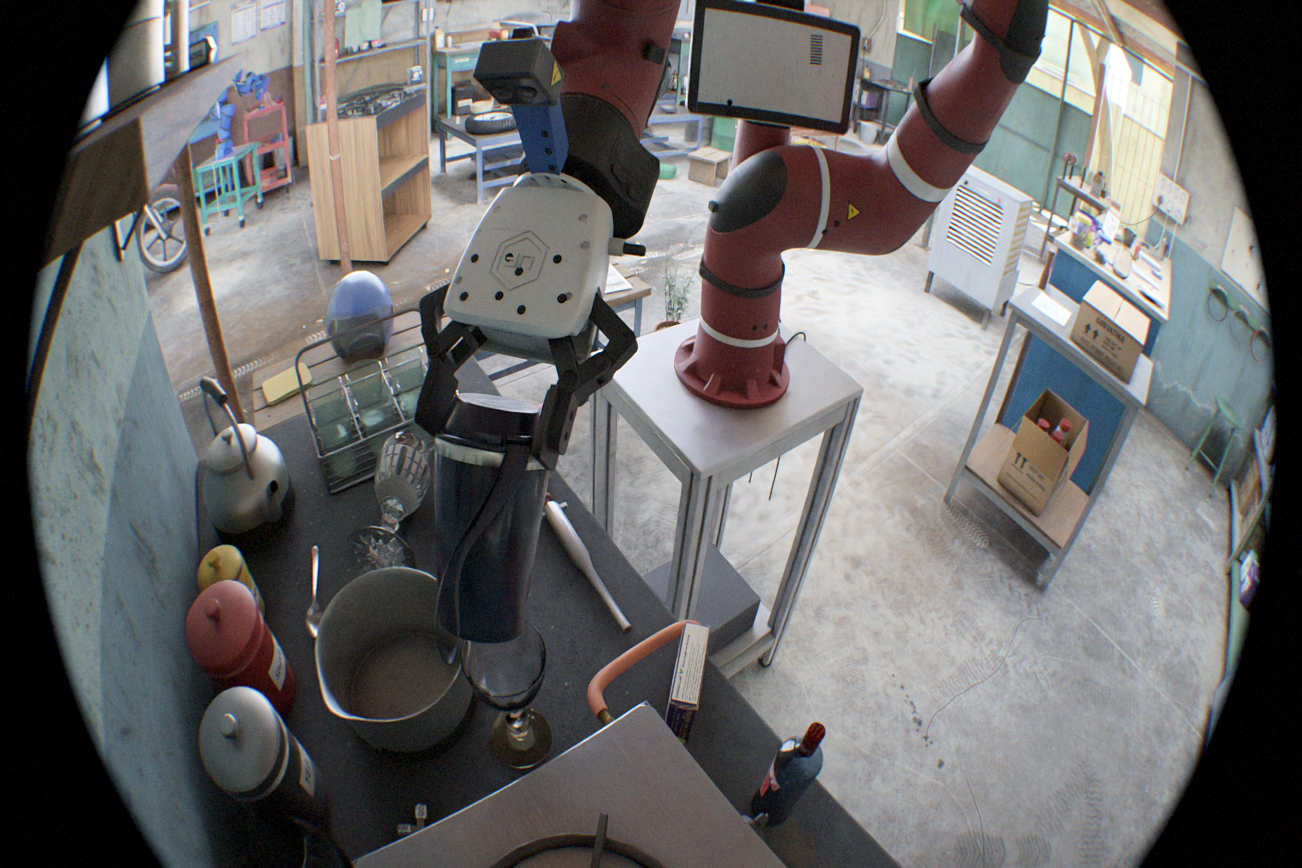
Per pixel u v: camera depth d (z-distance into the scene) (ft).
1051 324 4.962
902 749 4.258
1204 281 6.956
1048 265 5.521
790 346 3.680
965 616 5.328
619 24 1.215
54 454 0.766
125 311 1.550
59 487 0.766
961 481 6.926
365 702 1.699
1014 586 5.611
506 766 1.636
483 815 1.263
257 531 2.056
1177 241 7.354
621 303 6.518
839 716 4.540
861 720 4.501
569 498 2.550
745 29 2.323
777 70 2.436
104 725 0.654
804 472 6.874
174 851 0.699
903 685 4.752
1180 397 8.097
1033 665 4.793
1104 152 19.399
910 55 22.836
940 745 4.249
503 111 13.113
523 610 1.236
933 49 21.285
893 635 5.180
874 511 6.451
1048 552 5.996
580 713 1.814
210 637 1.334
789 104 2.529
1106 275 5.268
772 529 6.184
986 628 5.198
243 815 1.250
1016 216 8.899
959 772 4.020
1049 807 3.558
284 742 1.213
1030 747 4.086
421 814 1.413
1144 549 5.973
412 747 1.512
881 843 3.616
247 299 9.175
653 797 1.358
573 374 1.176
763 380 3.239
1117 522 6.403
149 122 0.299
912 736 4.346
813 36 2.342
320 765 1.488
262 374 4.963
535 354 1.315
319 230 9.717
